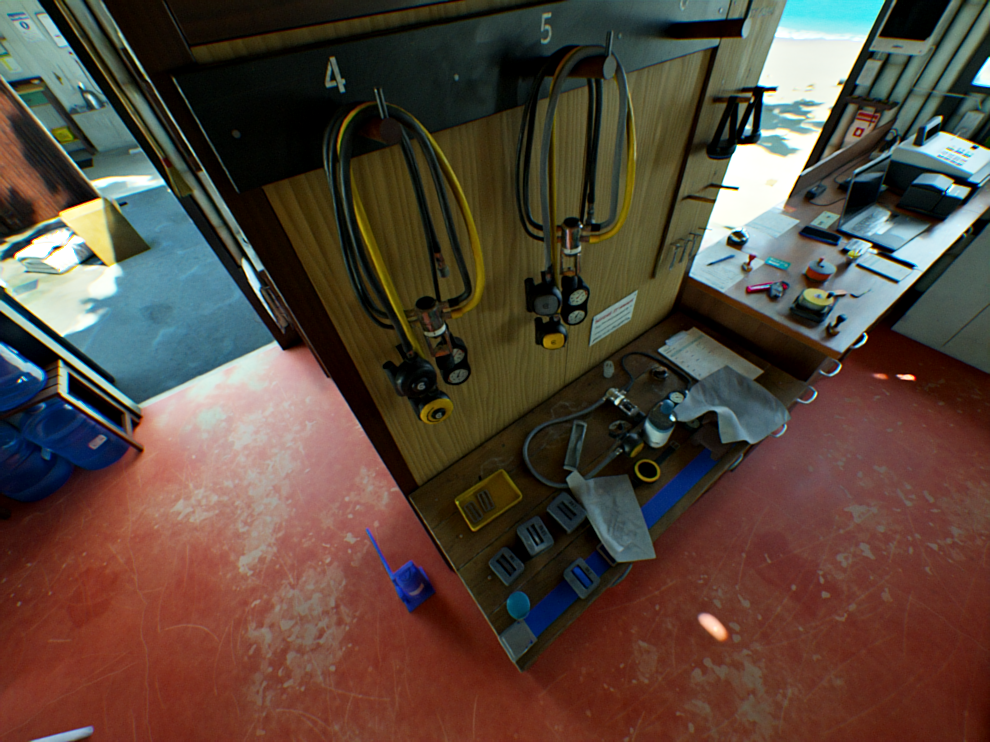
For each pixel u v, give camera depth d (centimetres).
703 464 116.5
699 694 144.6
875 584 164.2
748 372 138.0
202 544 192.3
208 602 174.9
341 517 197.2
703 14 76.2
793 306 136.9
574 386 139.1
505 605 95.6
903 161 186.1
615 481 114.6
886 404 221.5
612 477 115.4
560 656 154.6
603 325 130.0
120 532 198.7
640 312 142.7
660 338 152.1
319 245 59.0
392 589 174.1
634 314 140.6
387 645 160.4
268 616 169.9
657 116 87.9
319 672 155.8
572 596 95.8
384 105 40.2
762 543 177.5
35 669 161.8
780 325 136.3
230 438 233.0
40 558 192.3
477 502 112.9
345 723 145.1
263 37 42.5
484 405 114.2
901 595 161.0
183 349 287.9
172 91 40.7
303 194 53.7
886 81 222.9
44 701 154.6
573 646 156.5
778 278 151.5
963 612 155.9
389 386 85.6
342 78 47.2
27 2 512.9
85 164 565.5
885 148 209.8
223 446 229.5
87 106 590.2
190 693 153.7
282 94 44.7
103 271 367.3
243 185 47.4
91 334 306.1
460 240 74.5
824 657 149.4
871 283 146.4
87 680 158.3
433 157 48.0
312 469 216.1
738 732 137.3
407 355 67.0
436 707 146.7
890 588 162.9
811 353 133.6
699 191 115.9
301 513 199.8
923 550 171.5
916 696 140.5
